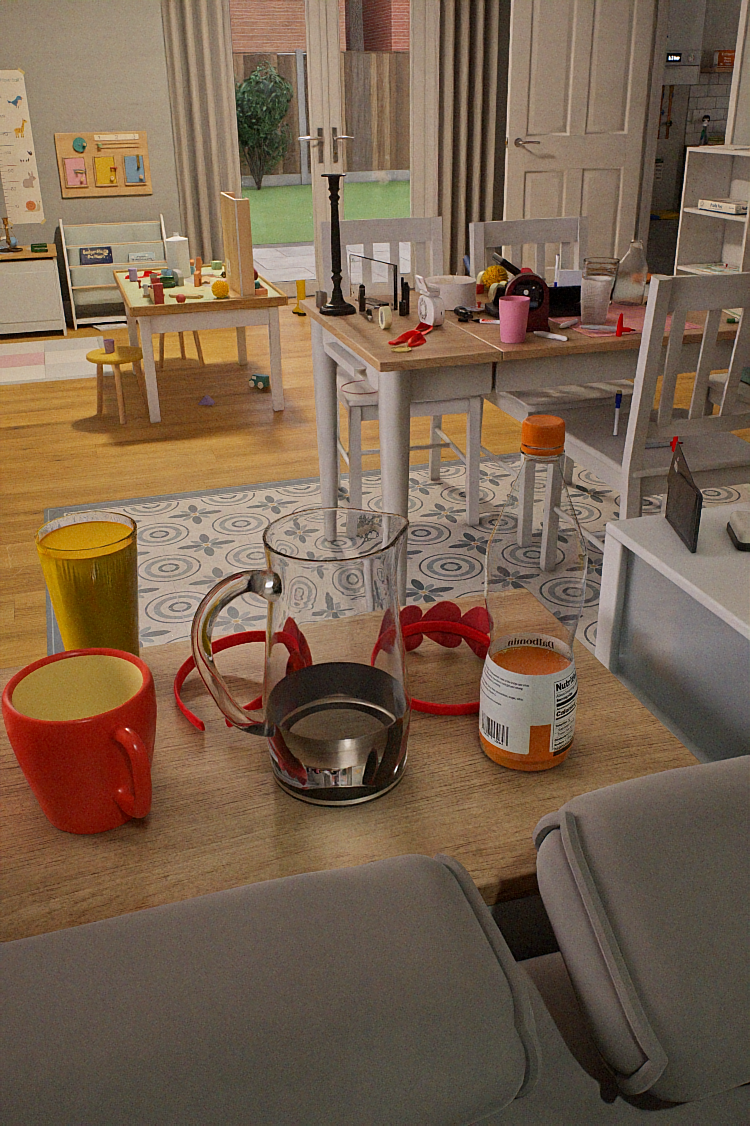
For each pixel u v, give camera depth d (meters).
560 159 6.240
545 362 2.457
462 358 2.330
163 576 3.017
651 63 6.204
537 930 0.747
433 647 1.011
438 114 6.585
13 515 3.479
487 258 3.252
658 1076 0.507
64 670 0.794
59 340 5.913
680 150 7.223
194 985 0.517
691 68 6.697
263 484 3.710
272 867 0.728
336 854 0.739
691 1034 0.504
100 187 6.203
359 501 3.206
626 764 0.832
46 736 0.707
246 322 4.378
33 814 0.786
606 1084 0.576
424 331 2.551
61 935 0.557
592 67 6.076
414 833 0.759
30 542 3.267
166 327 4.288
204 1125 0.473
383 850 0.742
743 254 5.072
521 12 5.830
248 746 0.863
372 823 0.770
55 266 5.888
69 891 0.710
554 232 3.286
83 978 0.523
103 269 6.205
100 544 0.894
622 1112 0.568
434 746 0.859
